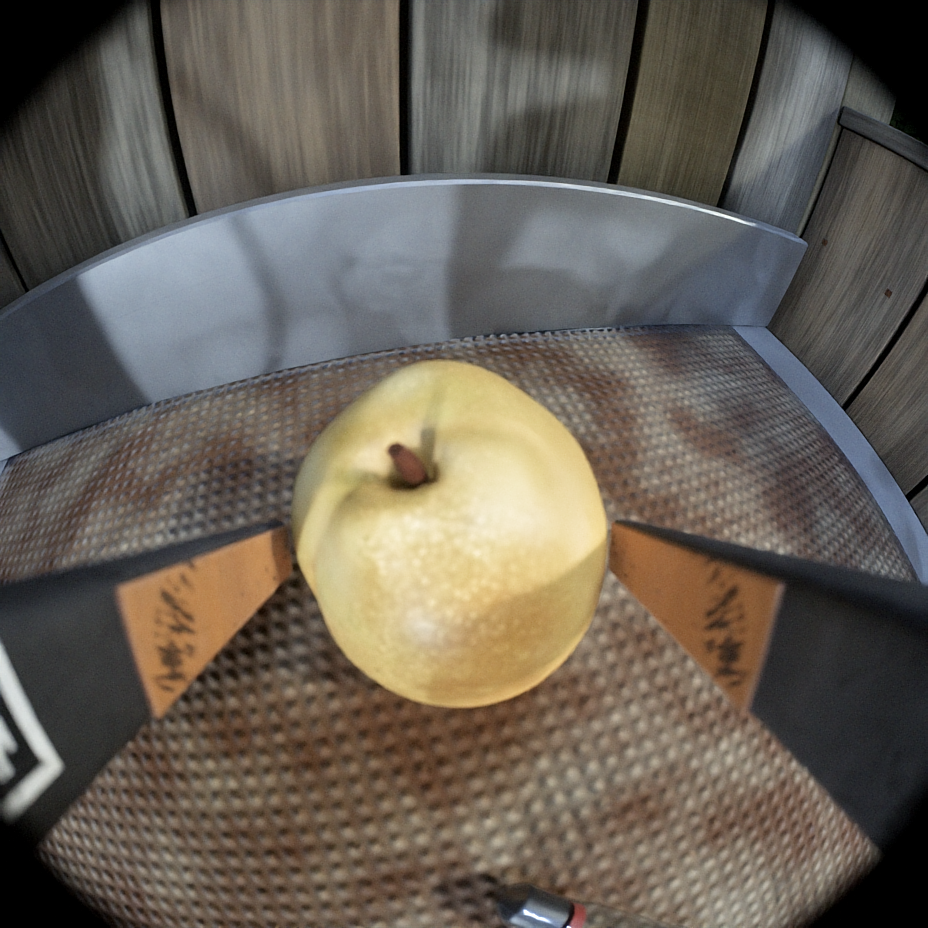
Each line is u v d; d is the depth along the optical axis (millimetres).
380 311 202
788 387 236
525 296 219
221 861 71
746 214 223
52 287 112
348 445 81
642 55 123
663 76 134
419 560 66
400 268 185
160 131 104
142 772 84
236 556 67
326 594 77
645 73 133
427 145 160
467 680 71
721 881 66
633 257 211
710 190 205
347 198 147
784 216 226
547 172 186
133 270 131
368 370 213
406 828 89
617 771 100
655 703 115
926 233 114
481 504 68
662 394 214
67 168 89
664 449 187
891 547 150
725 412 209
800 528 160
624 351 237
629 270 218
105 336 148
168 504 155
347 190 145
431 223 169
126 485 159
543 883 76
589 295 229
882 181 131
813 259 238
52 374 145
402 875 78
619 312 246
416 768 102
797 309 278
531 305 226
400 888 75
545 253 198
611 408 203
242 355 195
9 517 137
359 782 98
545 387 210
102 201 115
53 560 128
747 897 58
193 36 72
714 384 226
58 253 120
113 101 78
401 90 142
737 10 82
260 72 103
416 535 66
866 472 189
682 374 228
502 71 131
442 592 66
